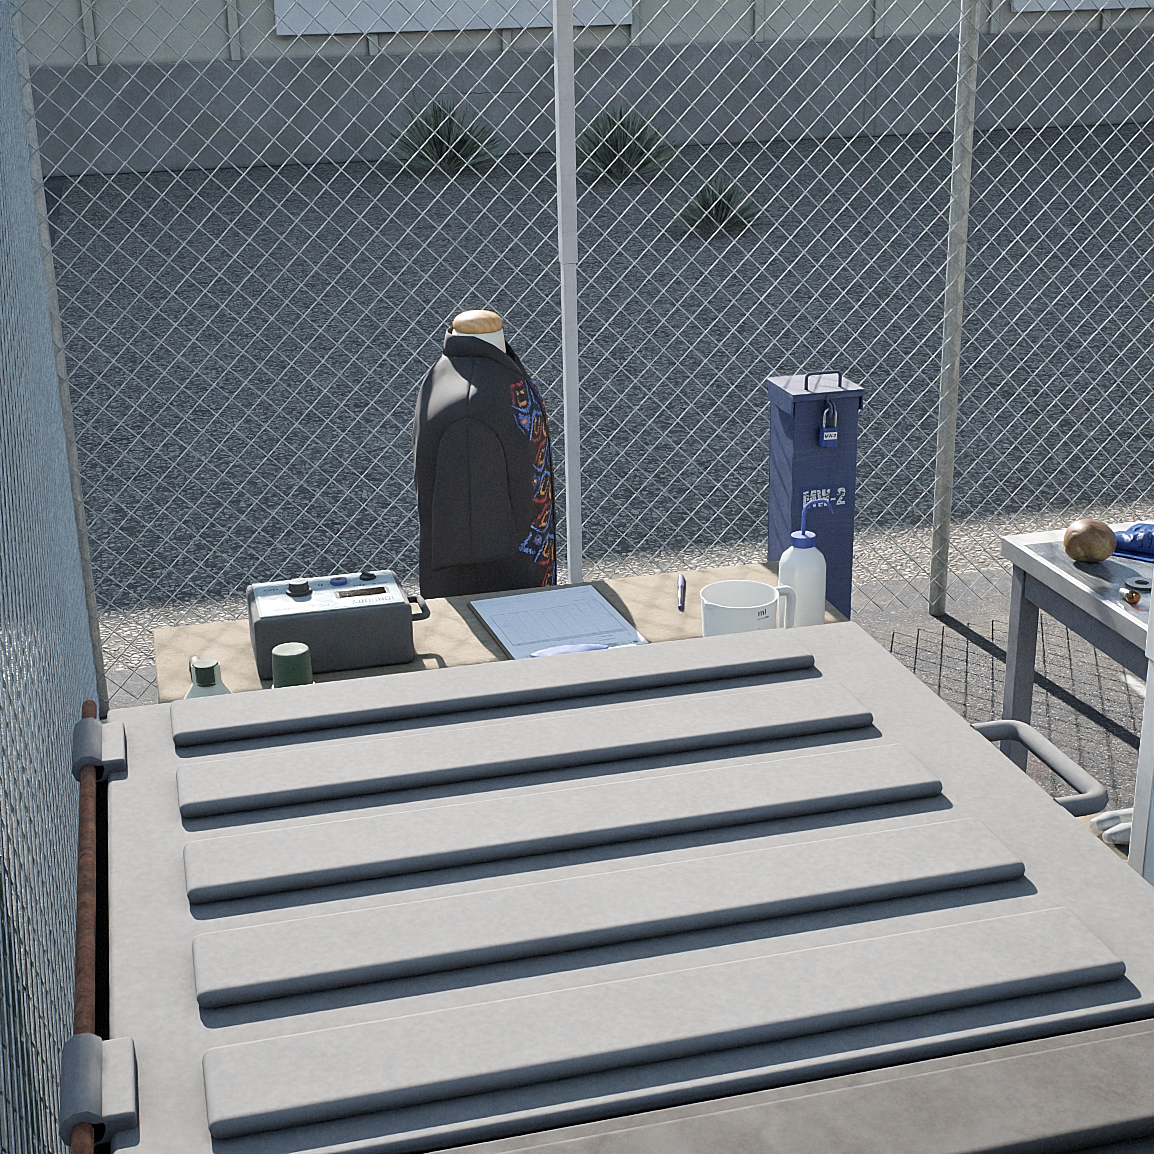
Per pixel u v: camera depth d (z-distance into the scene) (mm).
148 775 1794
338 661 2627
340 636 2614
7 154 3177
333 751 1798
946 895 1539
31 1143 1810
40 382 3388
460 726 1891
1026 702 3229
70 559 3750
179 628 2820
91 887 1558
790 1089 1284
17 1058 1939
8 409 2527
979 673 4472
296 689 1950
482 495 2910
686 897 1510
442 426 2908
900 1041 1337
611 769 1786
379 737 1869
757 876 1541
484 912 1493
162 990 1422
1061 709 4255
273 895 1561
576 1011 1352
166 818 1704
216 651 2724
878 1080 1292
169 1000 1408
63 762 2854
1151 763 1718
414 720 1908
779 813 1669
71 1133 1243
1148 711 1714
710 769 1744
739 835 1649
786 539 3915
